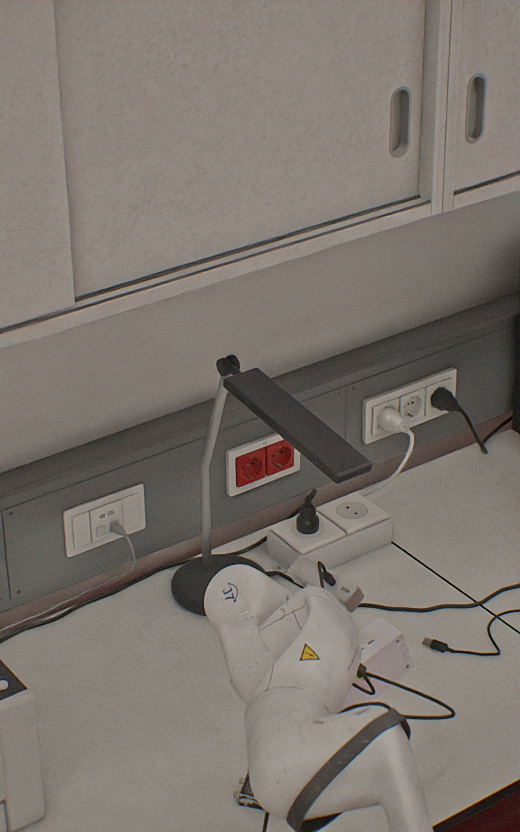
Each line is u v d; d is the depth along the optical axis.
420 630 2.509
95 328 2.488
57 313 2.026
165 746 2.294
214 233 2.147
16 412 2.466
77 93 1.948
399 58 2.210
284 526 2.655
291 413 2.284
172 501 2.618
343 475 2.182
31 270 1.983
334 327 2.771
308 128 2.168
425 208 2.308
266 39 2.073
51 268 1.998
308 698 1.578
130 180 2.039
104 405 2.556
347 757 1.475
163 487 2.596
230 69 2.060
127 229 2.065
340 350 2.800
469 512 2.784
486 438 2.971
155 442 2.558
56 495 2.479
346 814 2.175
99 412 2.556
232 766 2.257
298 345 2.740
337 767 1.473
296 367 2.757
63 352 2.472
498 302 2.957
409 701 2.368
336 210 2.251
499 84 2.305
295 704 1.558
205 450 2.497
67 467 2.499
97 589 2.696
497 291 2.967
